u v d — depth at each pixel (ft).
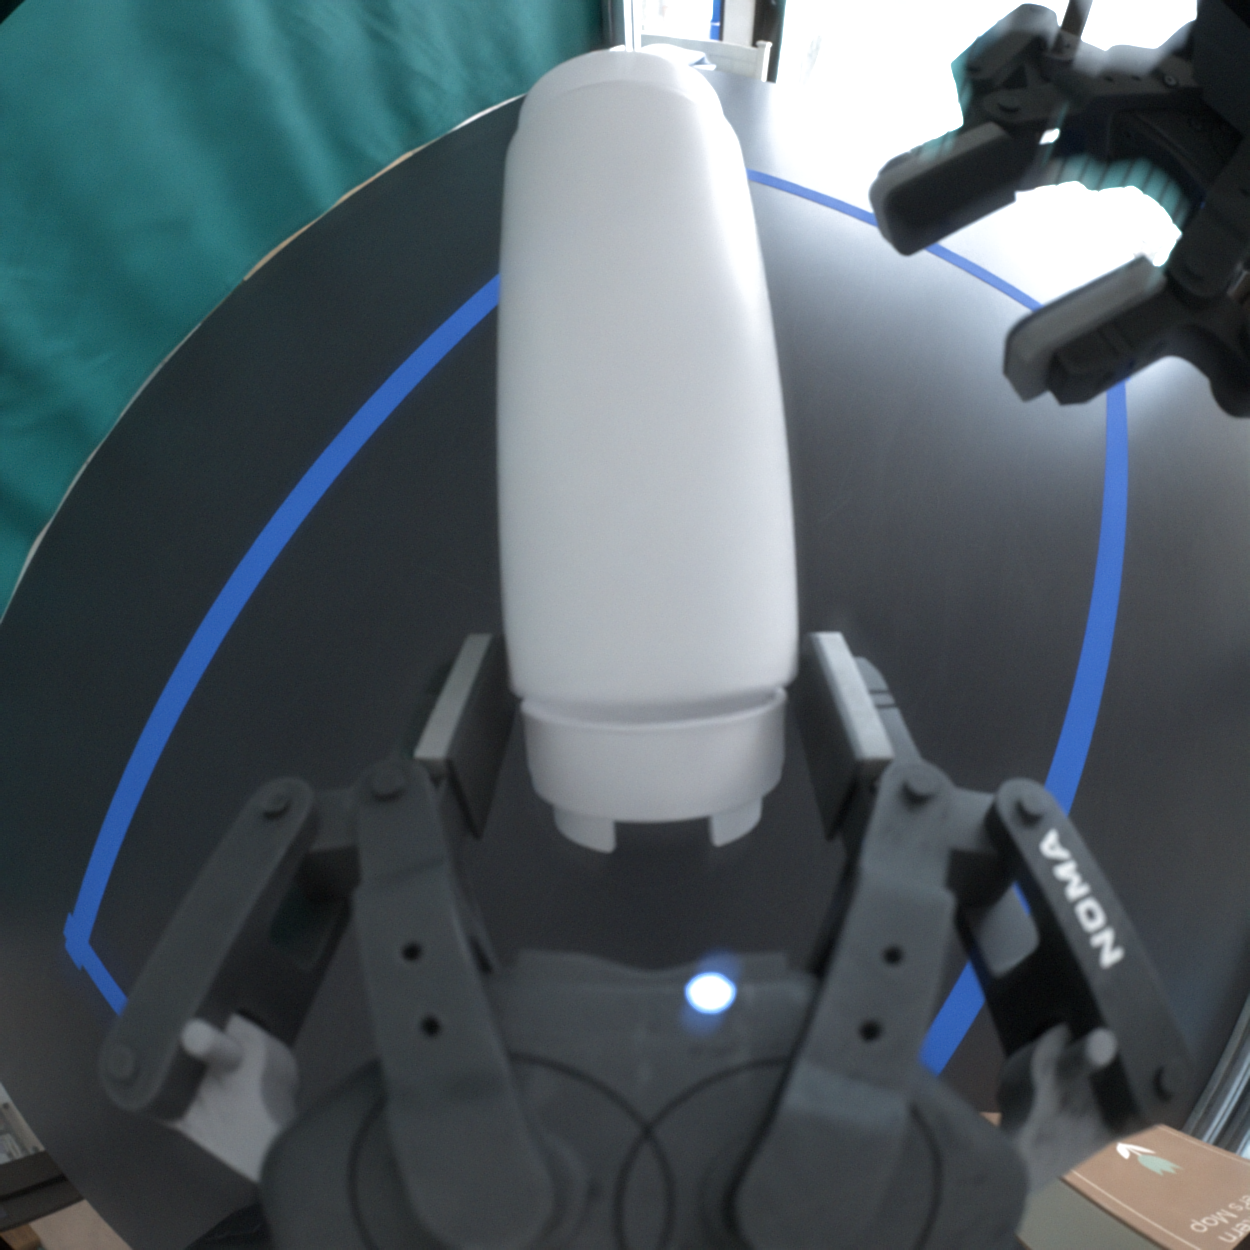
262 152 0.972
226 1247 0.291
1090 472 0.910
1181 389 1.015
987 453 0.923
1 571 0.884
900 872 0.196
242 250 1.174
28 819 0.746
